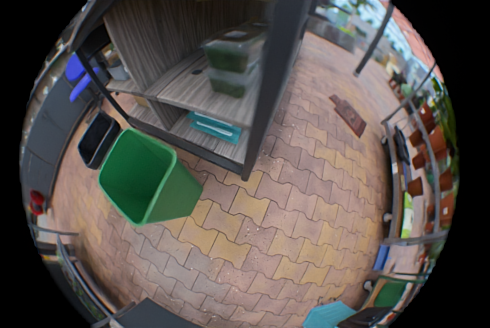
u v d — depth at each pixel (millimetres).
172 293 485
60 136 587
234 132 572
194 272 562
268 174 789
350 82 1357
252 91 410
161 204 337
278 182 773
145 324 190
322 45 1977
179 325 318
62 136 627
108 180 343
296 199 738
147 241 602
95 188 677
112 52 813
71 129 775
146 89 420
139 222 285
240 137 699
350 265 551
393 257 474
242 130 716
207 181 760
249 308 477
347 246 612
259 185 763
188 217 680
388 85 2063
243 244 641
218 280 553
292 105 1010
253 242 646
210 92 403
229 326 404
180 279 535
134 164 469
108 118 420
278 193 749
